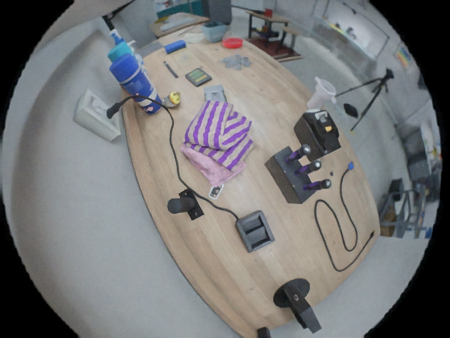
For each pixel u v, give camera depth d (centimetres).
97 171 16.6
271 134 31.9
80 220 9.4
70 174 10.4
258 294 22.6
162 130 34.5
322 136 22.1
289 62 155.6
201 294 18.8
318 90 25.0
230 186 29.7
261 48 166.6
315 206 26.4
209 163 26.7
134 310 7.5
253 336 14.5
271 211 27.7
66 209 7.9
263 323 19.1
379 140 114.3
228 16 180.1
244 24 203.5
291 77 36.6
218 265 25.5
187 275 20.1
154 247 21.0
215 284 24.2
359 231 23.0
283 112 33.2
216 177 29.0
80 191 11.4
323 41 186.7
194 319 13.7
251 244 25.2
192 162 30.7
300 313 10.3
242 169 30.4
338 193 26.8
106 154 20.8
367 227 22.6
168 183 30.9
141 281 12.6
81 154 13.7
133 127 31.4
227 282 24.2
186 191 29.7
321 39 188.1
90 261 7.5
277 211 27.5
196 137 25.7
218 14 168.7
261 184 29.3
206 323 14.5
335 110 130.3
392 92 86.2
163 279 16.9
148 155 33.1
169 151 32.8
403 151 99.9
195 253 26.6
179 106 36.1
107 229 13.3
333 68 153.5
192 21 86.9
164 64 41.8
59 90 8.4
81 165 13.2
